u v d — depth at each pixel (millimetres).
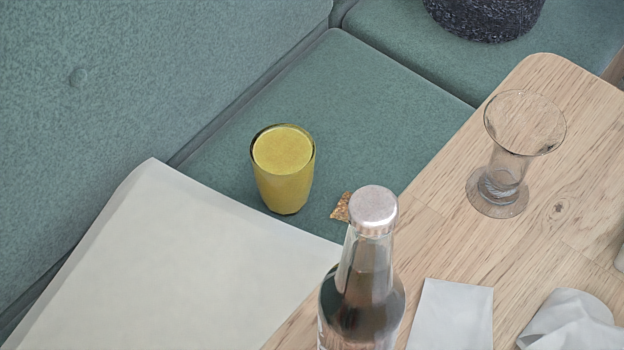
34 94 778
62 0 745
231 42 1007
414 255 676
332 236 998
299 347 631
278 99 1119
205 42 962
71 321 834
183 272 854
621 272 667
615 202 706
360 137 1083
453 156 733
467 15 1139
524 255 676
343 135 1085
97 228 917
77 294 852
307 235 930
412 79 1140
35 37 742
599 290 658
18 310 957
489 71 1149
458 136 746
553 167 727
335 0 1194
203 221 899
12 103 760
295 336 636
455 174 722
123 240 887
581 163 729
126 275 857
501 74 1146
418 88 1131
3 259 864
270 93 1125
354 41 1182
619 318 644
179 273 853
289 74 1145
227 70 1032
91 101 851
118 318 828
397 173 1050
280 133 944
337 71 1148
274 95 1123
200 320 825
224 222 901
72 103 829
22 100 769
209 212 910
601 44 1180
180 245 876
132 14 834
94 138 886
